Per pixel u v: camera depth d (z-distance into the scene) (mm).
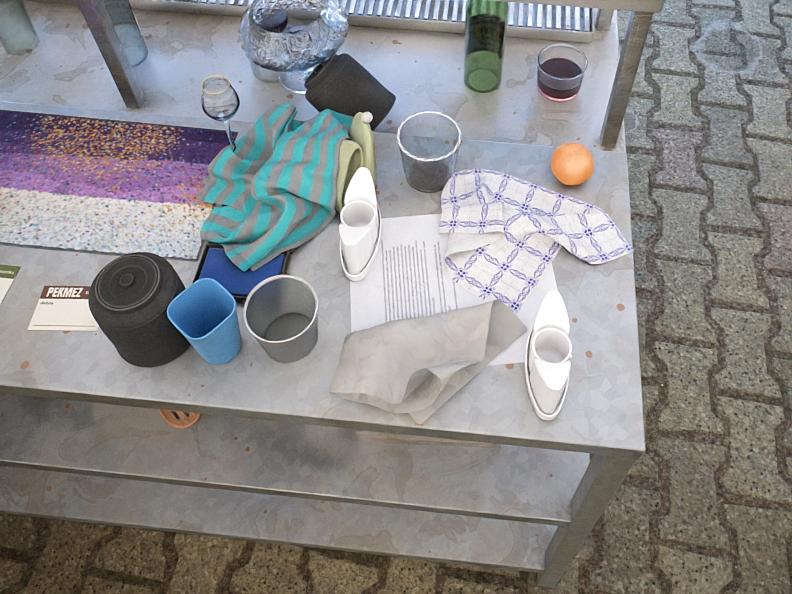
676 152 2216
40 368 899
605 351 921
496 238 996
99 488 1488
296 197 1020
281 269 974
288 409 872
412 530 1448
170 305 844
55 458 1179
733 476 1650
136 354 875
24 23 1391
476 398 883
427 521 1458
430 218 1039
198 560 1536
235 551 1547
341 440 1201
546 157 1108
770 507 1614
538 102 1284
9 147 1107
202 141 1118
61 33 1376
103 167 1086
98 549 1549
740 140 2248
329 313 948
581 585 1519
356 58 1344
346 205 976
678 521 1592
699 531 1581
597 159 1107
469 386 892
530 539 1441
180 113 1258
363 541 1435
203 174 1080
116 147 1109
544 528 1453
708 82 2395
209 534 1449
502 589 1510
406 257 1000
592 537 1574
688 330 1865
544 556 1423
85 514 1459
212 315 911
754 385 1779
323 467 1175
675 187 2141
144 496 1480
